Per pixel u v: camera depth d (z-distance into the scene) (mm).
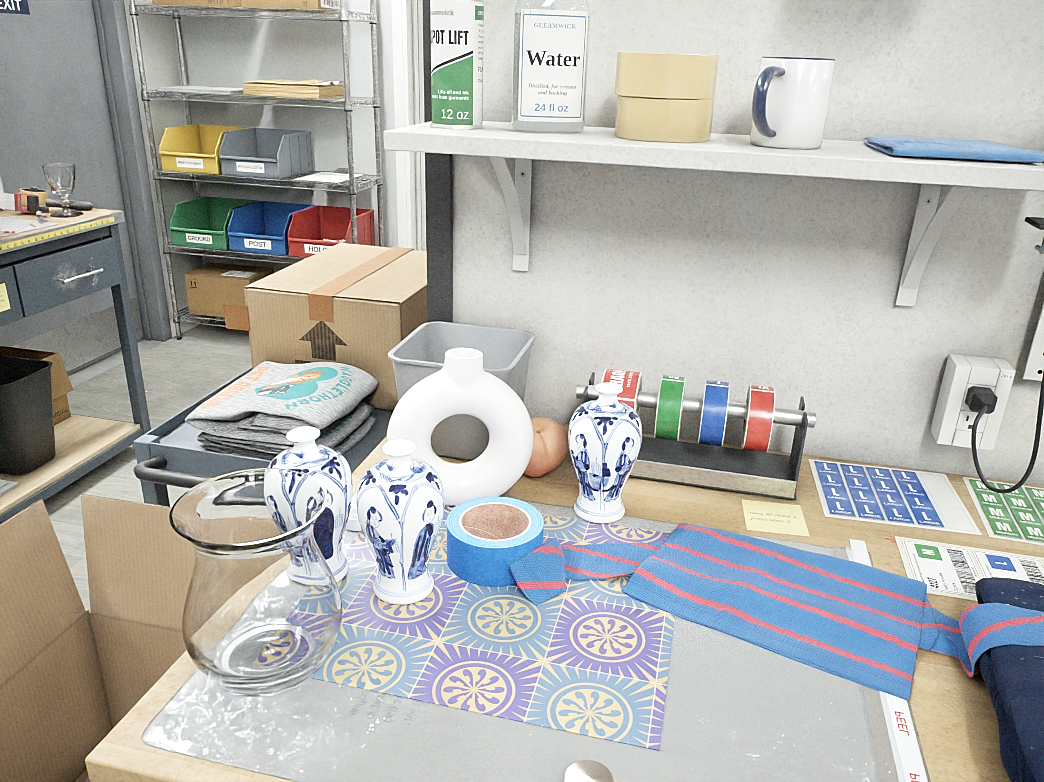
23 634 1177
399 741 688
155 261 4057
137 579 1260
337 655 781
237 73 4009
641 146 903
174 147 3959
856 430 1199
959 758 692
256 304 1531
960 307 1102
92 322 3825
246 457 1321
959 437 1112
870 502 1087
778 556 942
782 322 1166
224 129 4097
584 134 1007
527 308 1250
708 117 957
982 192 1045
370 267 1687
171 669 759
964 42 990
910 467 1200
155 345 4143
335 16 3766
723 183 1115
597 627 832
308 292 1508
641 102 939
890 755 692
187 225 4127
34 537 1204
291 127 4046
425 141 958
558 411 1302
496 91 1141
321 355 1538
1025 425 1140
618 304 1213
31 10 3294
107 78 3710
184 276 4313
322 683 748
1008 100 1001
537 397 1301
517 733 701
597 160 919
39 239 2434
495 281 1246
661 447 1210
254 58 3961
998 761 690
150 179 3968
